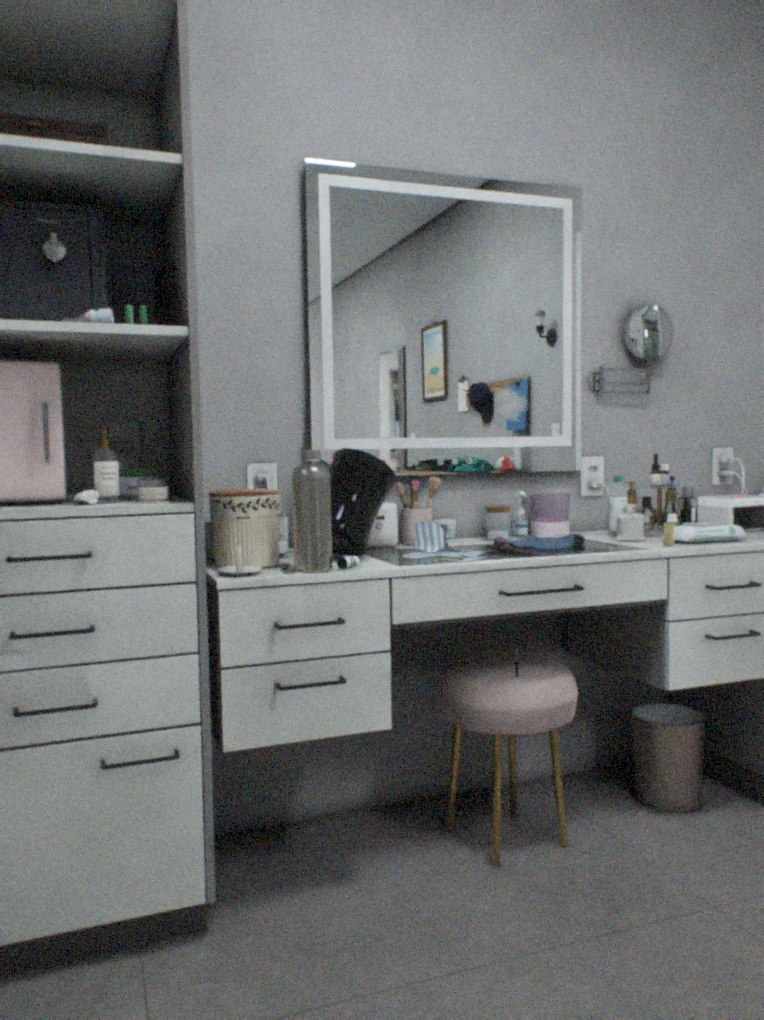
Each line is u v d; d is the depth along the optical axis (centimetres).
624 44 246.7
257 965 163.2
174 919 172.7
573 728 255.1
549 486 247.0
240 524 179.3
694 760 227.1
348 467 195.0
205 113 206.6
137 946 170.3
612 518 232.0
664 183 254.5
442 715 205.8
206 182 207.6
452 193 226.7
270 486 216.9
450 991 154.4
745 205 265.5
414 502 227.6
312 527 173.7
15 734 154.6
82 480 198.8
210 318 209.9
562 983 156.3
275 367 216.4
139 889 164.1
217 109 207.5
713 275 262.9
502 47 233.2
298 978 158.9
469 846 210.1
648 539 227.4
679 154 255.7
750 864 199.5
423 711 237.2
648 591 202.2
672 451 261.7
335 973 160.2
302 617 172.3
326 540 175.3
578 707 255.3
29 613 154.1
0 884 155.3
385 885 192.0
